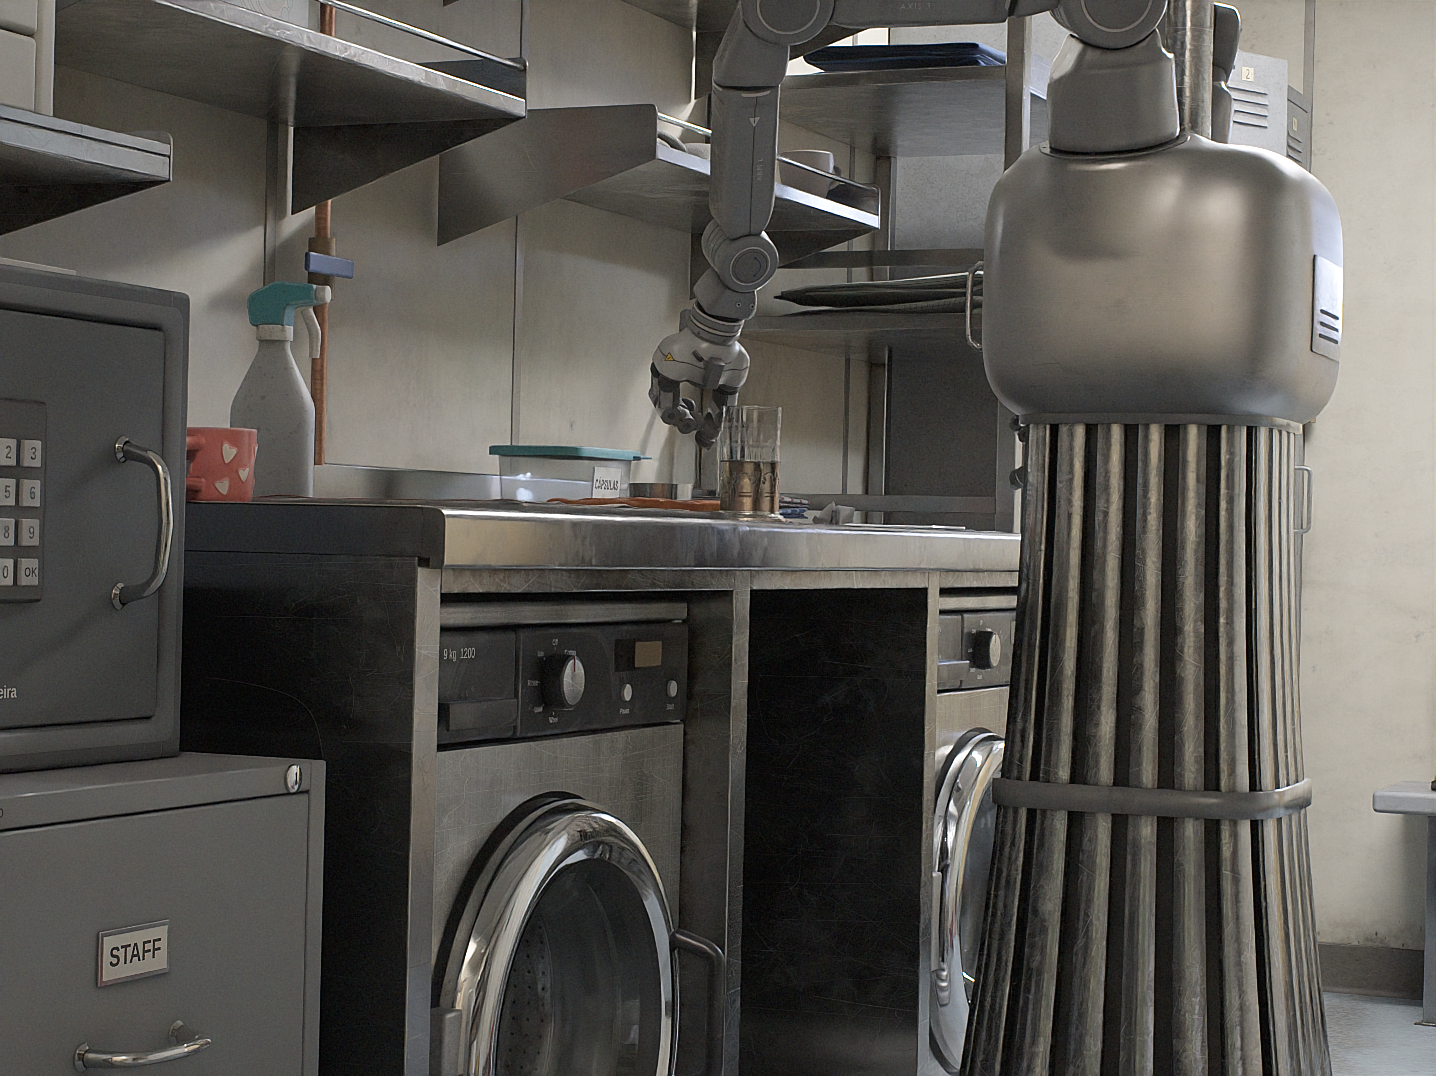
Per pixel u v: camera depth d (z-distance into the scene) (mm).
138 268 2998
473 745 2490
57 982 1911
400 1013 2291
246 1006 2121
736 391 3199
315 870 2206
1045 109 4390
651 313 4153
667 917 2748
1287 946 2993
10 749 2018
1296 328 2939
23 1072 1880
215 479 2534
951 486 4956
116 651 2135
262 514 2350
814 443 4742
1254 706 2975
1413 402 5865
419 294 3537
